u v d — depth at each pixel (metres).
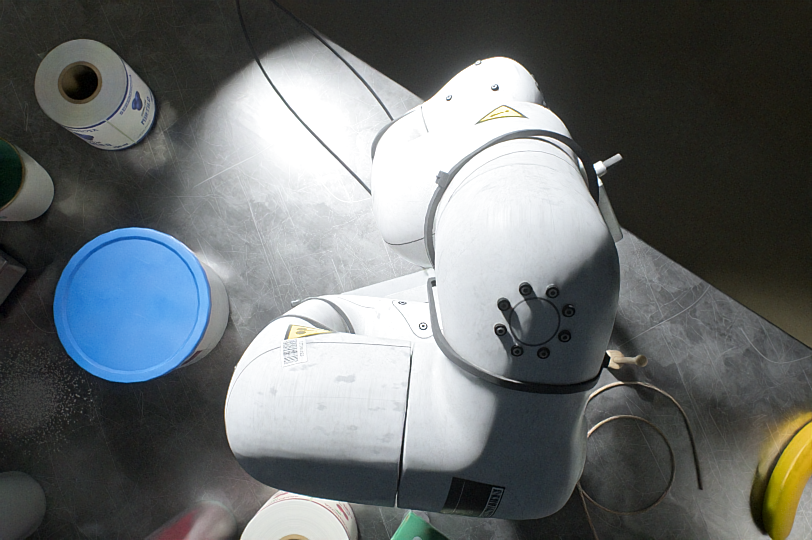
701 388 0.782
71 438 0.778
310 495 0.314
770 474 0.771
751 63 1.744
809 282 1.678
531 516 0.310
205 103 0.824
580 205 0.273
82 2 0.840
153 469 0.774
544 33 1.756
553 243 0.257
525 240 0.258
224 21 0.836
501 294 0.261
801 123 1.725
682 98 1.734
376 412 0.295
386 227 0.396
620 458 0.774
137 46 0.833
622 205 1.702
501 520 0.766
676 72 1.742
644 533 0.764
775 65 1.743
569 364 0.268
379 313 0.507
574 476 0.302
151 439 0.778
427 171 0.379
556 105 1.733
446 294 0.281
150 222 0.807
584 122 1.728
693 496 0.768
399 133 0.452
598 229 0.268
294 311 0.400
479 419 0.283
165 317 0.675
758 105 1.731
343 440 0.294
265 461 0.302
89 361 0.668
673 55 1.748
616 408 0.780
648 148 1.719
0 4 0.840
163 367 0.666
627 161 1.715
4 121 0.823
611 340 0.789
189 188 0.812
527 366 0.267
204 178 0.813
